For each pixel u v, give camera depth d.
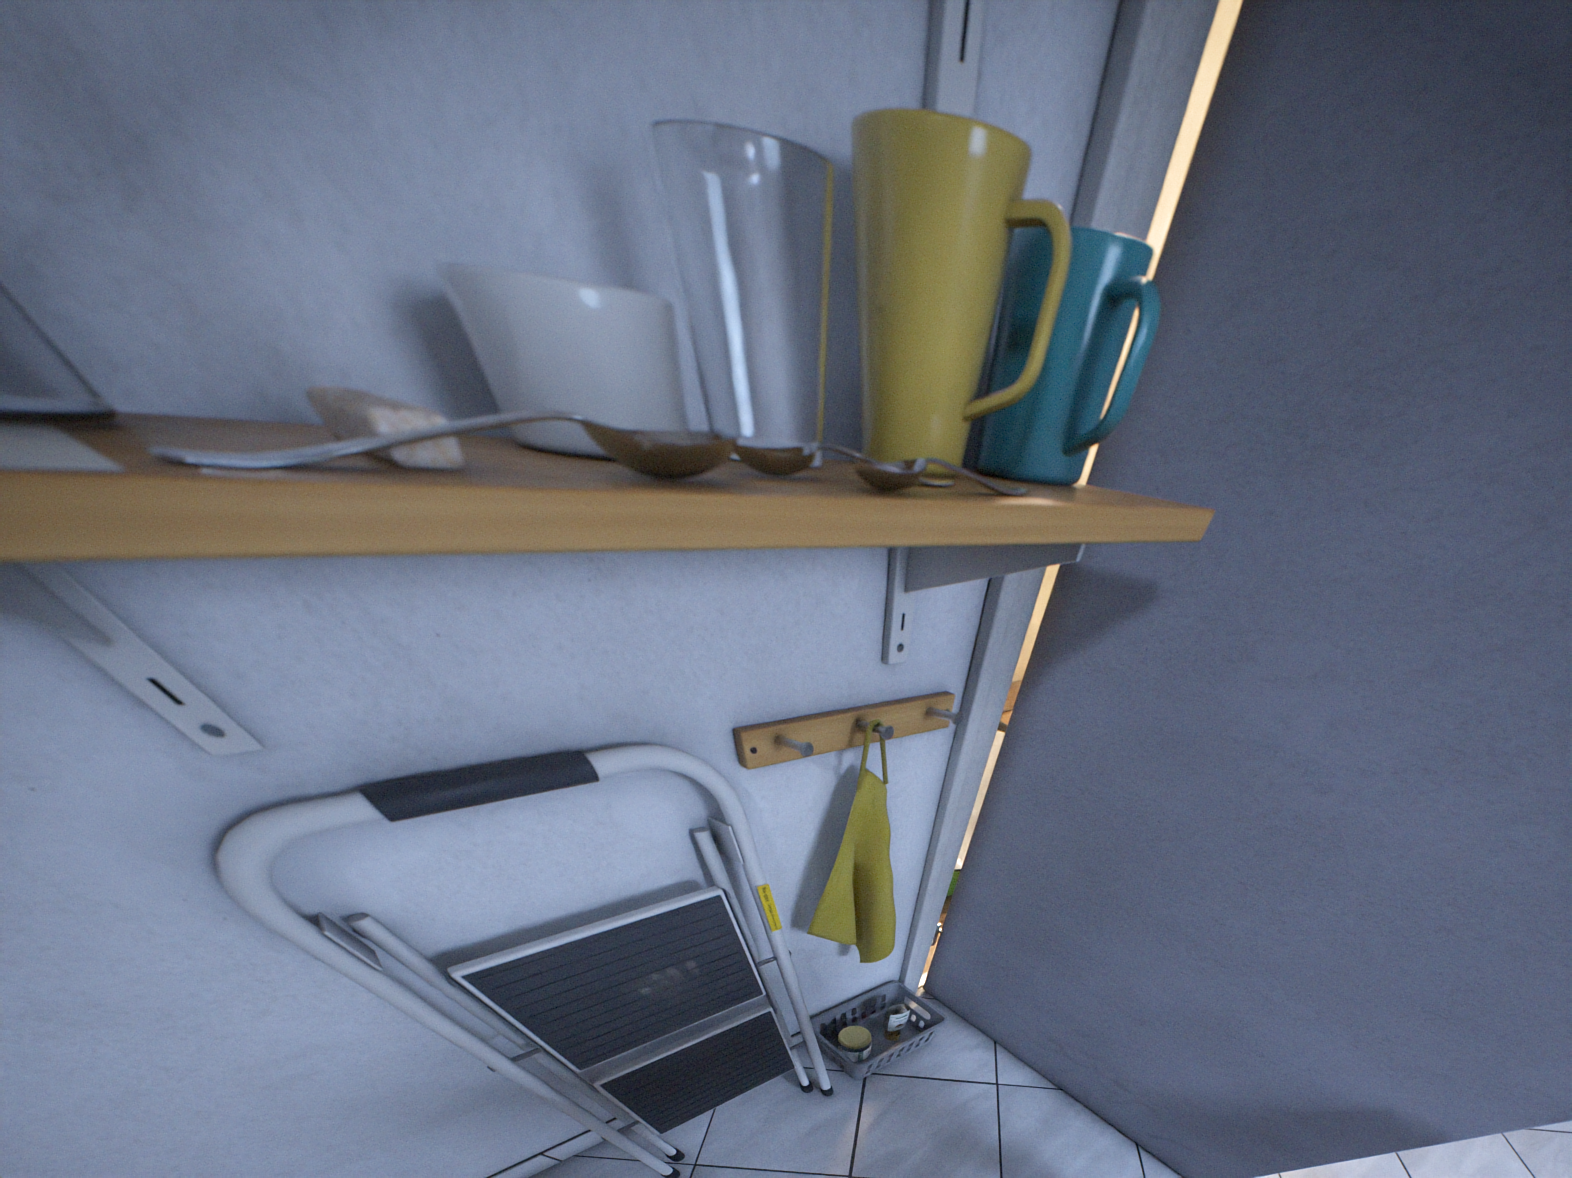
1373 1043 0.579
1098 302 0.274
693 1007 0.637
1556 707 0.345
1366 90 0.263
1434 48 0.246
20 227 0.169
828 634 0.431
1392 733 0.408
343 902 0.388
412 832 0.376
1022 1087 1.129
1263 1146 0.807
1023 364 0.297
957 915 0.974
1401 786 0.424
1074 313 0.277
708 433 0.205
